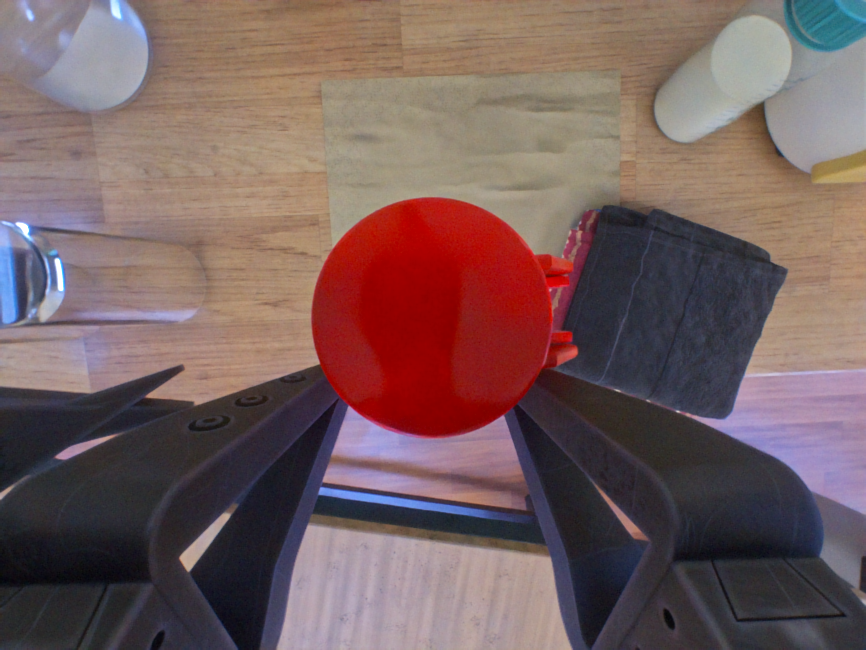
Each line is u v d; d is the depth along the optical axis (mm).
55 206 289
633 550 71
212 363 305
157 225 293
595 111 293
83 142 285
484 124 291
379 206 295
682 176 301
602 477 56
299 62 284
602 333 266
